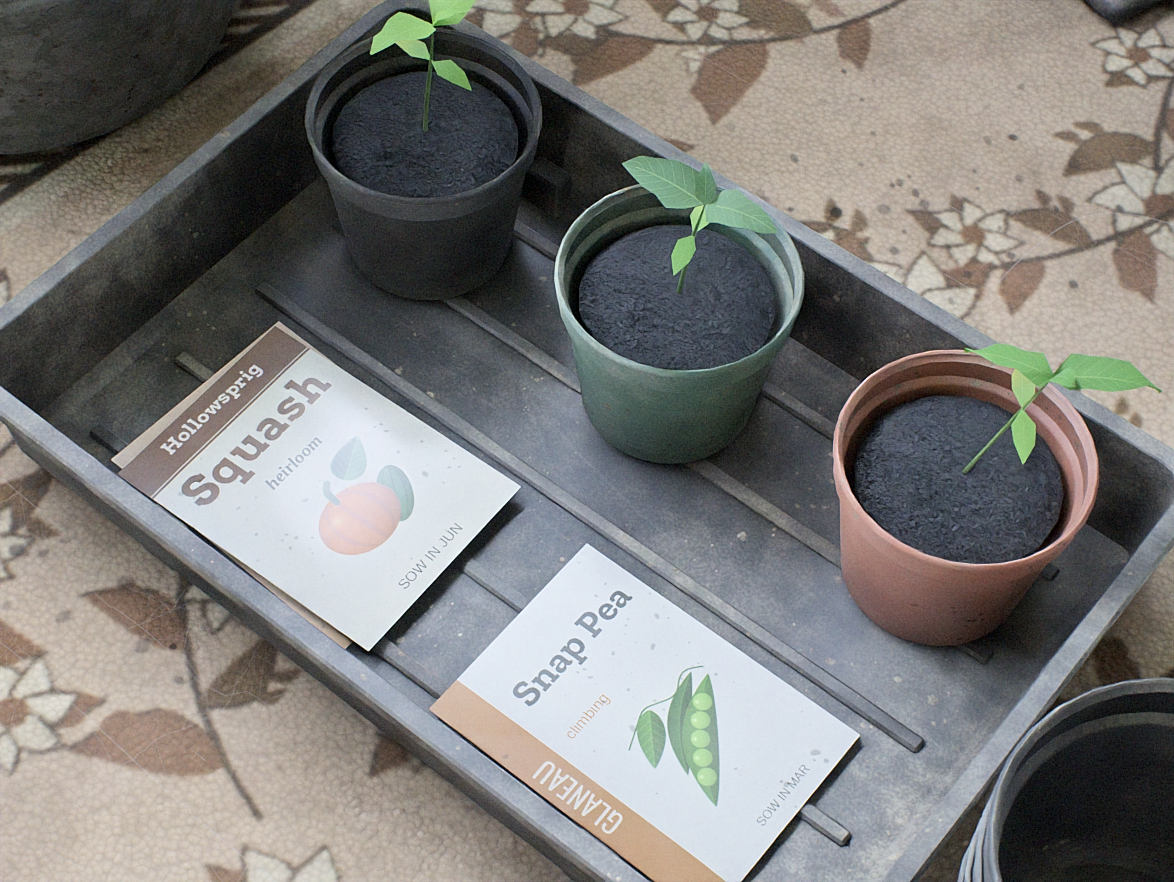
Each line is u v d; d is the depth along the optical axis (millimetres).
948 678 702
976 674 704
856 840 669
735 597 719
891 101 859
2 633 710
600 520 732
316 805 677
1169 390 778
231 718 694
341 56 760
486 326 780
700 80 863
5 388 729
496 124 756
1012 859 588
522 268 799
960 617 682
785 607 717
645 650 701
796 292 705
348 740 690
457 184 740
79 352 752
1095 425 702
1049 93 863
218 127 843
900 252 813
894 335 740
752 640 709
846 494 658
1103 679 708
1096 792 588
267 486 731
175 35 820
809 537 730
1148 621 722
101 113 824
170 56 827
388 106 760
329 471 735
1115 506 718
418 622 710
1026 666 706
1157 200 830
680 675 696
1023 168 839
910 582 667
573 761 678
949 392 701
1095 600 716
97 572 724
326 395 754
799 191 830
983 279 806
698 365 699
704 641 704
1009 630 713
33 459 742
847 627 713
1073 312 797
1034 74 869
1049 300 800
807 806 673
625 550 727
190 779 681
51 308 729
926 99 860
